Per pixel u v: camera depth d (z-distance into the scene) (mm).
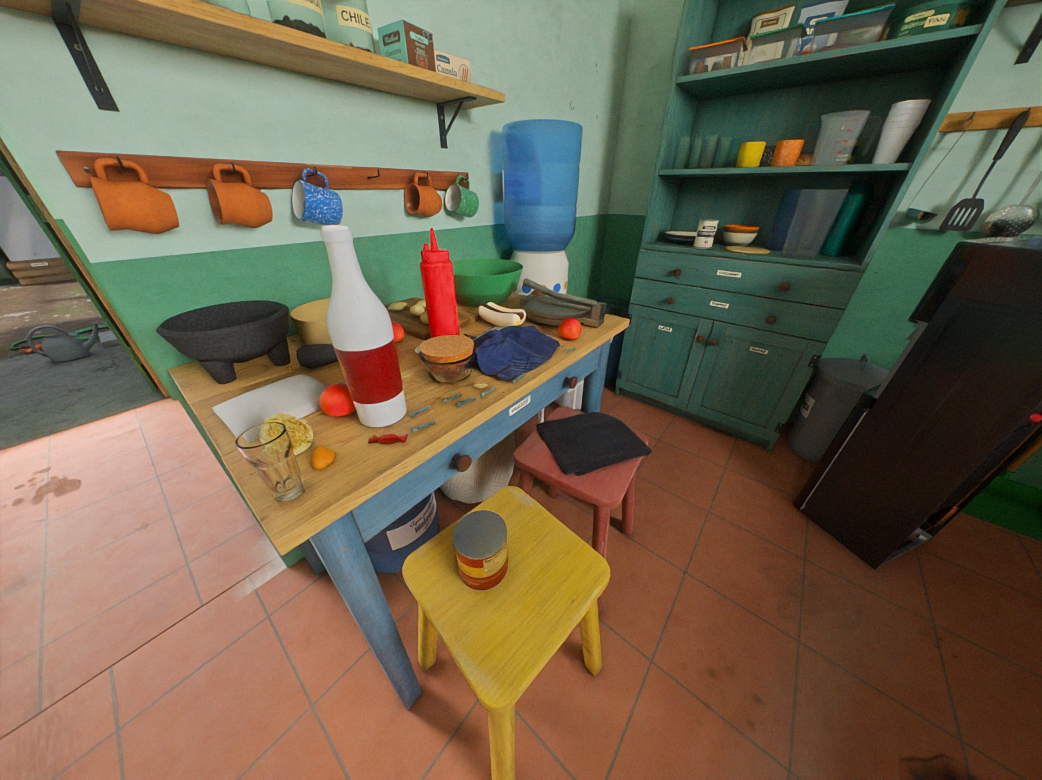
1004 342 751
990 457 854
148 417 1752
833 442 1112
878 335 1397
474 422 544
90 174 535
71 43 491
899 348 1373
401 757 706
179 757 704
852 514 1093
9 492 1314
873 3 1087
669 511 1255
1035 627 923
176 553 1099
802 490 1235
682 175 1420
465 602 562
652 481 1385
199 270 680
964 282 791
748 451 1548
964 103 1059
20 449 1532
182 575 1037
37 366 2247
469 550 538
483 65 1018
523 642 512
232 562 1074
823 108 1243
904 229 1239
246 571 1049
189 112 603
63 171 524
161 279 643
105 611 946
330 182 795
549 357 726
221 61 613
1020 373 738
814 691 803
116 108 540
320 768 692
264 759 702
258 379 641
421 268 689
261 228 736
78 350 2341
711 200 1572
